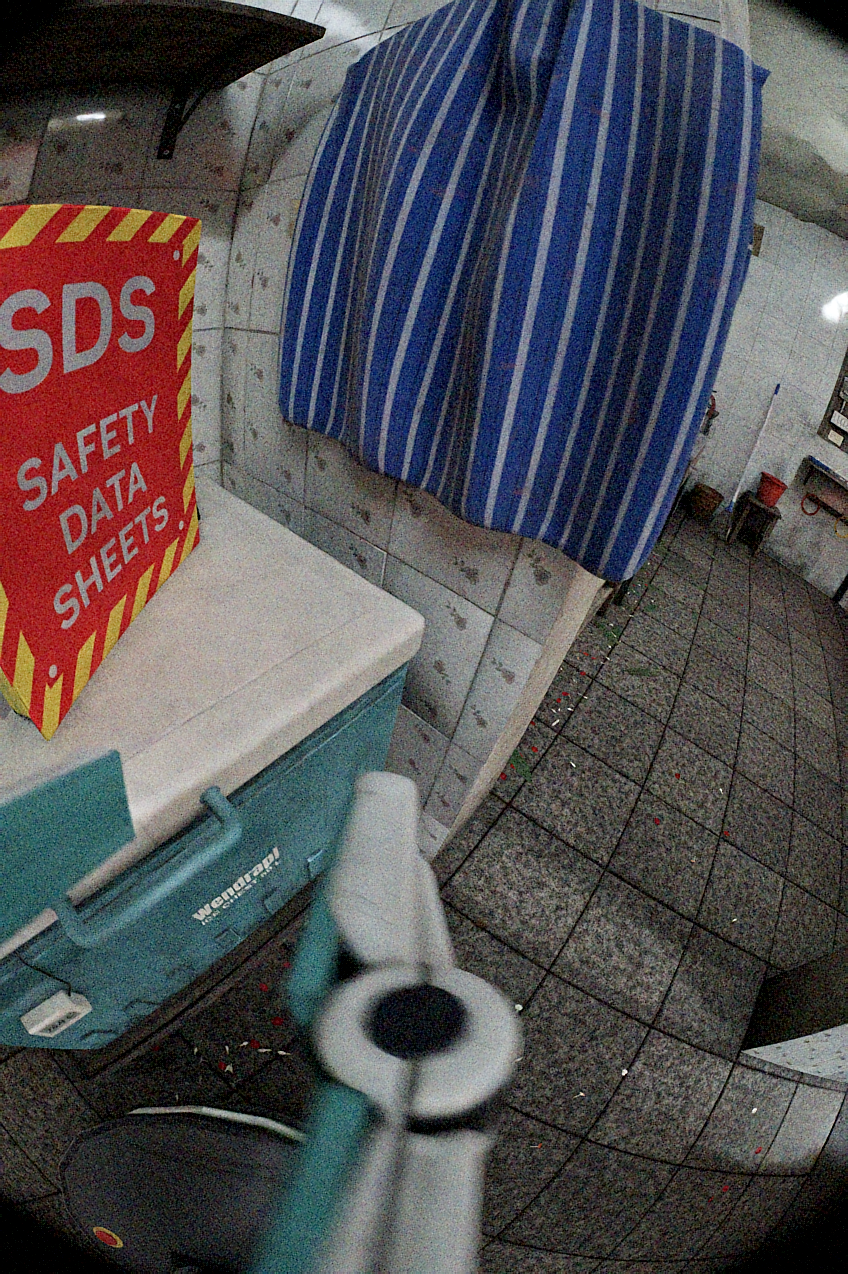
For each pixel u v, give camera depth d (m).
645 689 1.454
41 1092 0.244
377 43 0.181
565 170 0.188
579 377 0.301
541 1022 0.635
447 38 0.141
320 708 0.322
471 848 0.938
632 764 1.192
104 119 0.166
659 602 1.938
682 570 2.276
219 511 0.470
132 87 0.148
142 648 0.300
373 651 0.354
